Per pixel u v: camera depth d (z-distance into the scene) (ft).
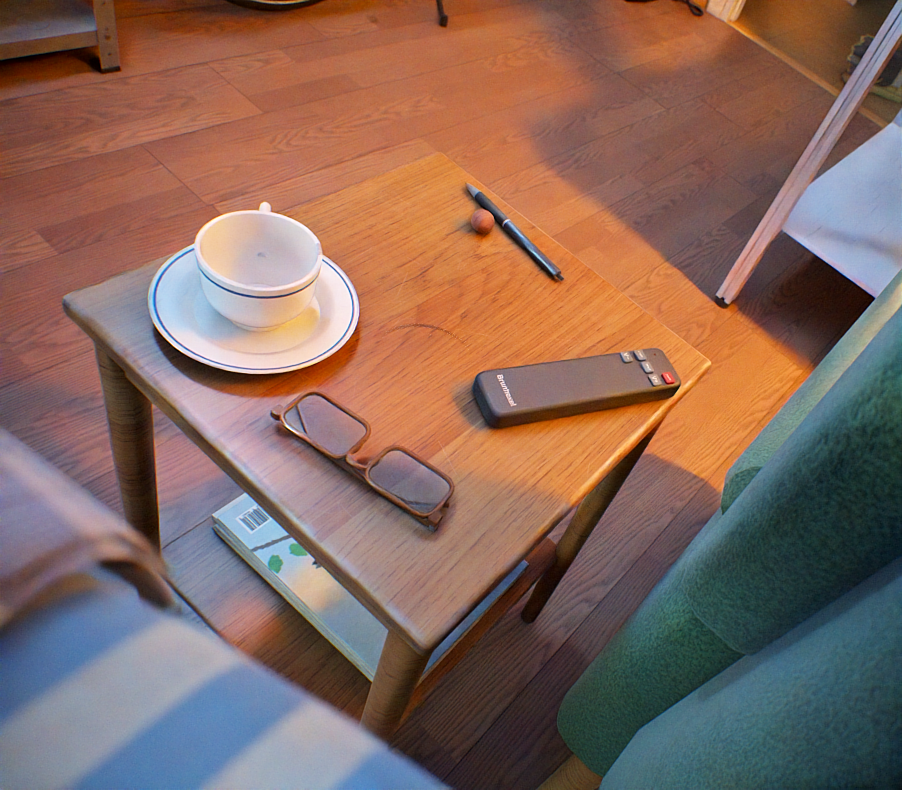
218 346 1.682
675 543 4.042
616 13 8.287
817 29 10.185
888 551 1.086
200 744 0.318
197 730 0.320
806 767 1.016
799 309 5.824
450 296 2.073
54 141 4.399
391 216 2.202
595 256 5.400
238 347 1.721
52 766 0.297
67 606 0.336
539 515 1.722
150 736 0.314
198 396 1.629
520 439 1.841
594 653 3.497
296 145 5.091
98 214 4.166
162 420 3.523
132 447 2.037
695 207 6.268
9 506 0.337
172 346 1.686
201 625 3.024
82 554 0.343
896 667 0.859
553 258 2.325
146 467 2.137
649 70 7.645
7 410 3.314
